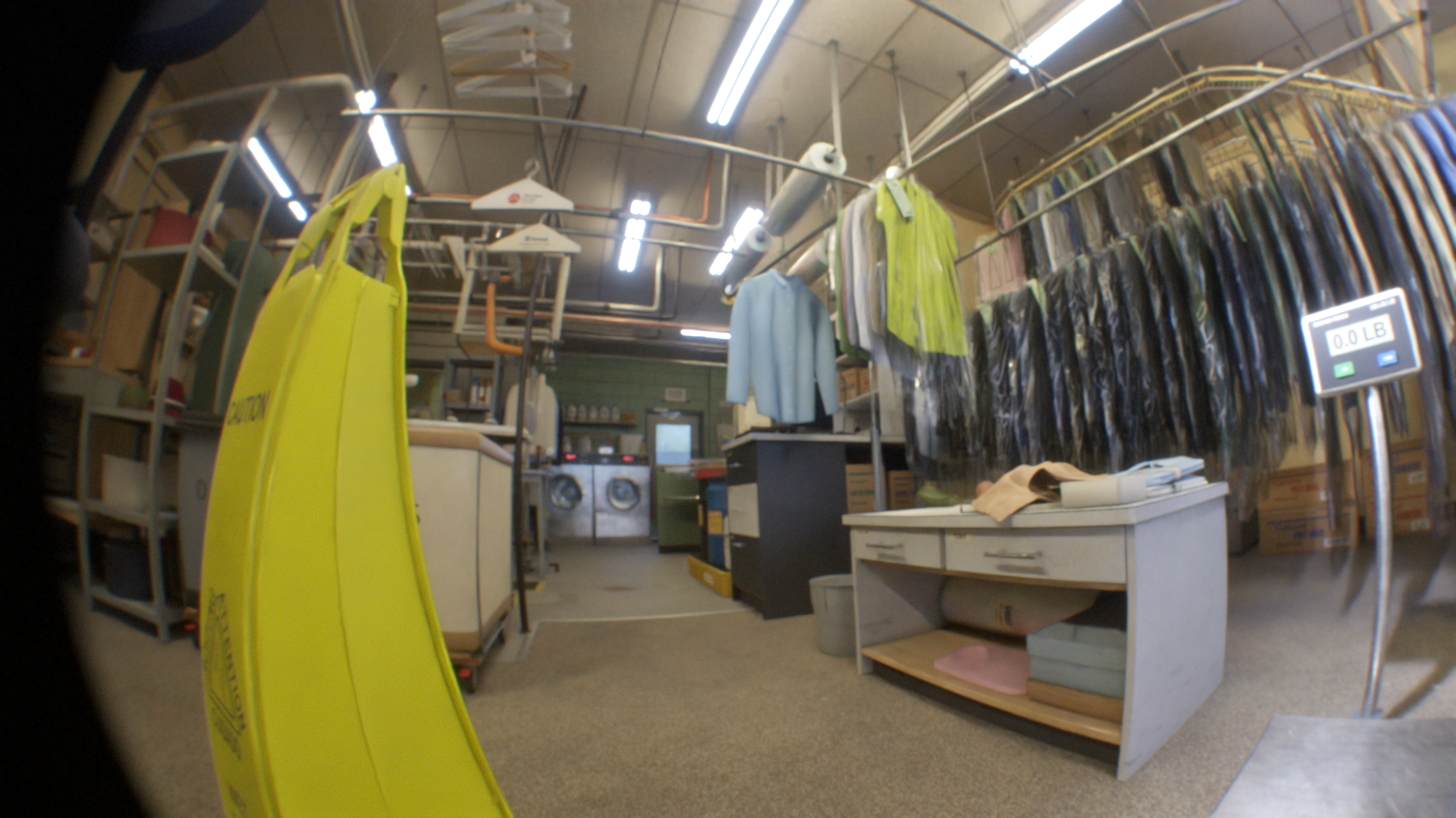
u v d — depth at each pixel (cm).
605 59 204.7
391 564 35.8
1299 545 183.5
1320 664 74.2
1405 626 66.6
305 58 106.2
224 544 18.2
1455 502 121.8
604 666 140.3
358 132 144.0
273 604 19.3
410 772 29.0
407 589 37.2
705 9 186.2
